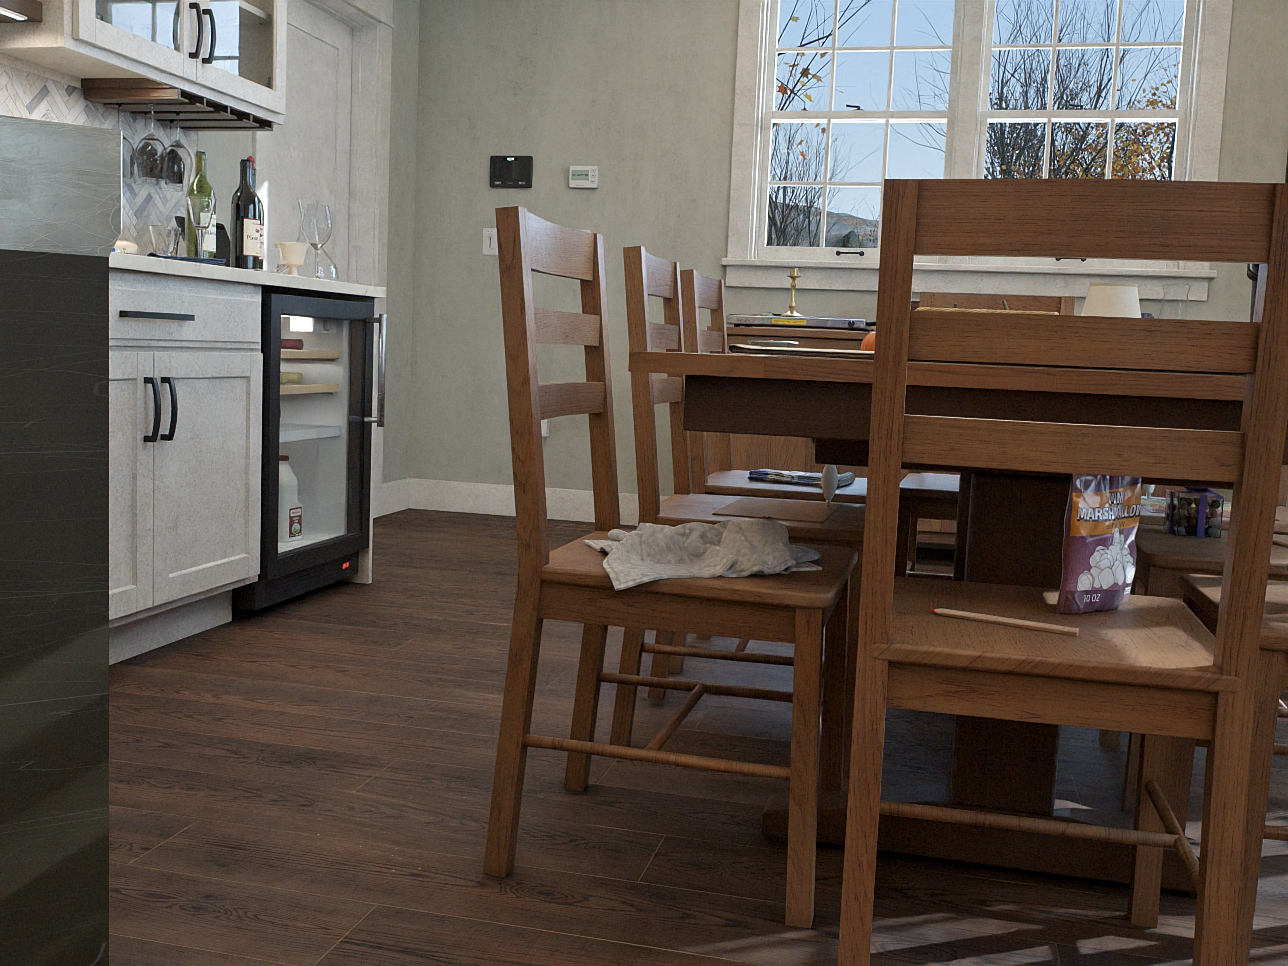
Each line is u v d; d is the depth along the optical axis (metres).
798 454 4.700
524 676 1.744
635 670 2.334
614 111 5.239
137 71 3.116
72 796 0.991
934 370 1.463
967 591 1.676
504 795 1.767
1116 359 1.240
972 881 1.832
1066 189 1.222
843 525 2.280
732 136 5.130
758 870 1.839
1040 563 1.809
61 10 2.850
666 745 2.401
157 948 1.532
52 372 0.950
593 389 2.020
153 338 2.722
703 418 1.594
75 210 0.947
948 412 1.521
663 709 2.640
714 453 4.768
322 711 2.524
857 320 4.645
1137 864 1.701
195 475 2.925
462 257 5.455
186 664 2.834
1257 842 1.518
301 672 2.808
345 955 1.534
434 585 3.866
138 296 2.662
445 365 5.517
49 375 0.949
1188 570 2.094
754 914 1.694
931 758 2.390
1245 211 1.199
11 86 3.105
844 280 5.056
